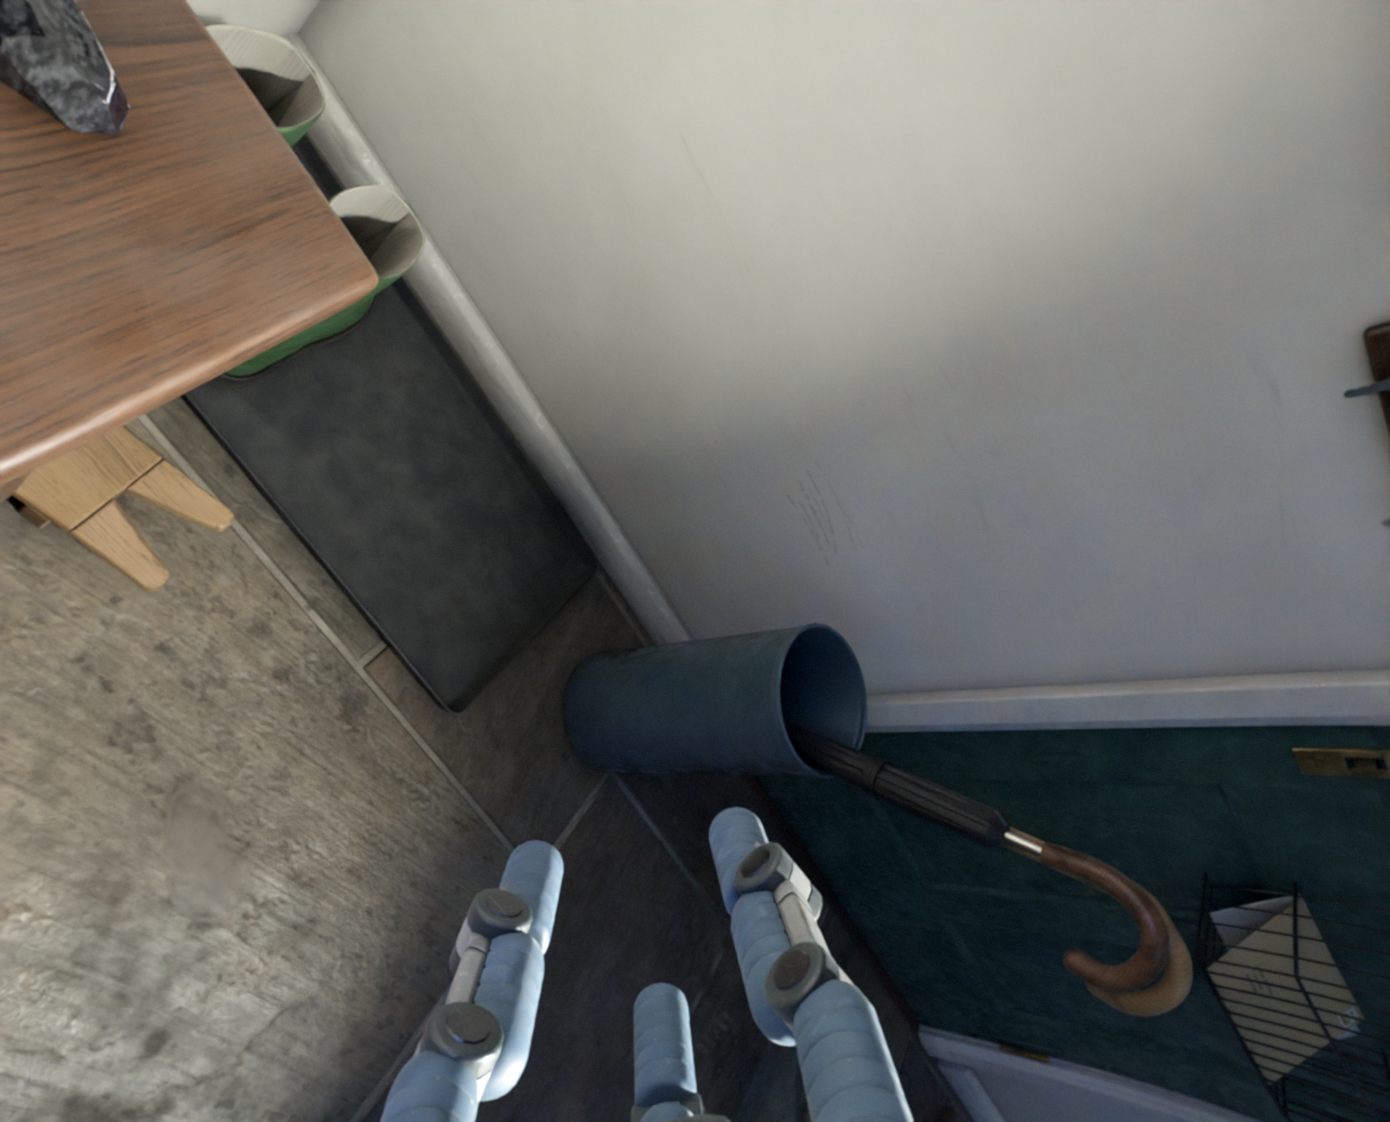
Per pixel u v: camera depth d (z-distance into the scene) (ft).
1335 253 2.452
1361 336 2.537
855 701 3.999
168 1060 3.092
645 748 4.126
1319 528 2.900
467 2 3.273
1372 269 2.441
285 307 1.065
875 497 3.703
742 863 0.705
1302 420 2.730
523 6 3.172
